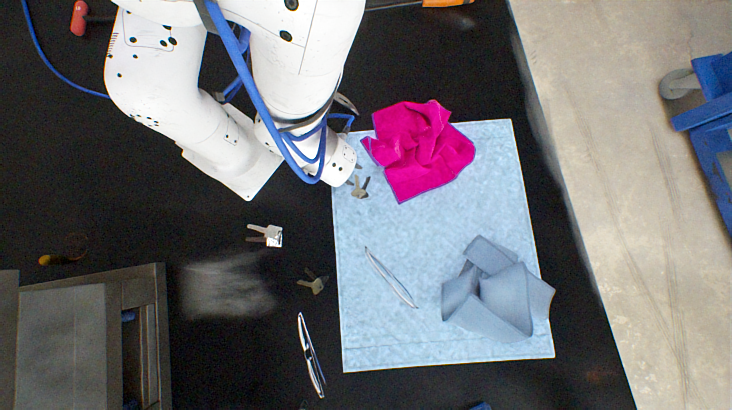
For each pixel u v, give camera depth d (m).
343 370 0.480
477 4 0.610
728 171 1.382
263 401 0.476
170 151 0.553
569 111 1.536
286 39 0.172
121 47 0.273
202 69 0.584
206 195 0.538
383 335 0.490
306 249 0.520
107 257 0.518
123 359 0.434
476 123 0.558
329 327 0.496
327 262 0.516
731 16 1.634
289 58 0.189
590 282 0.509
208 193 0.539
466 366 0.485
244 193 0.533
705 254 1.403
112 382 0.380
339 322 0.498
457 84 0.578
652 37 1.613
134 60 0.273
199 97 0.334
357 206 0.530
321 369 0.484
